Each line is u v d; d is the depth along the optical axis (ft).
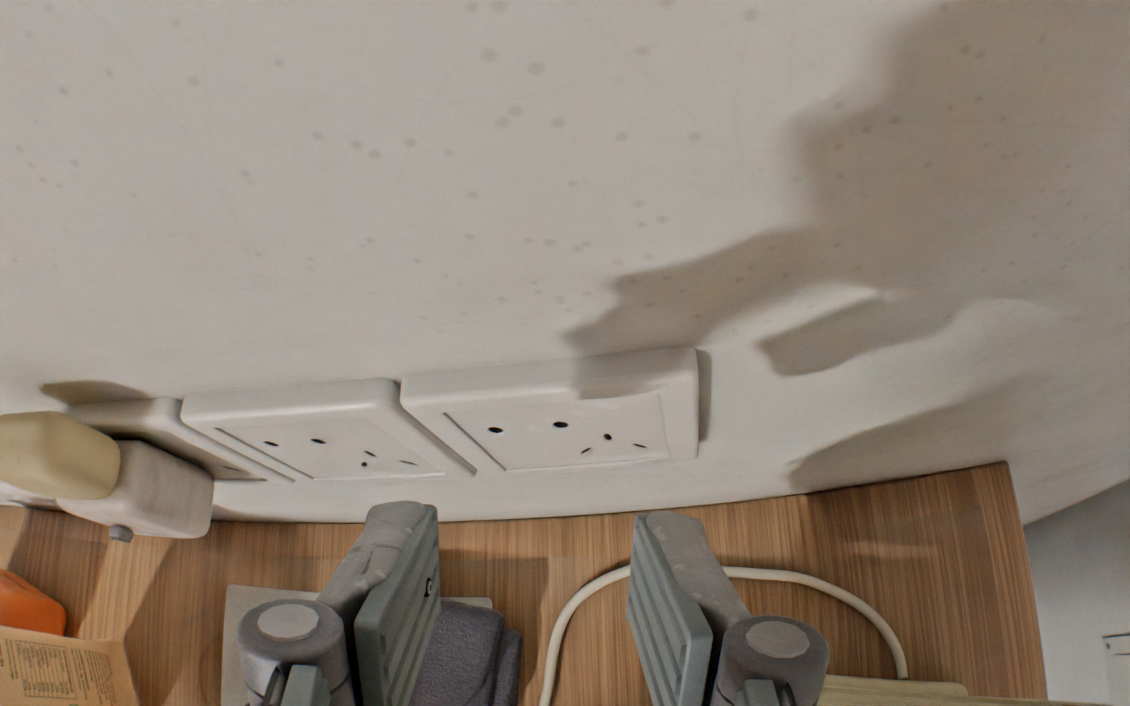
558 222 0.382
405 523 0.348
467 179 0.342
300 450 0.694
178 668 1.120
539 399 0.558
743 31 0.259
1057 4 0.227
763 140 0.323
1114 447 1.150
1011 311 0.512
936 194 0.363
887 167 0.341
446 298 0.454
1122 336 0.581
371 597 0.268
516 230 0.387
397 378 0.578
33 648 0.844
